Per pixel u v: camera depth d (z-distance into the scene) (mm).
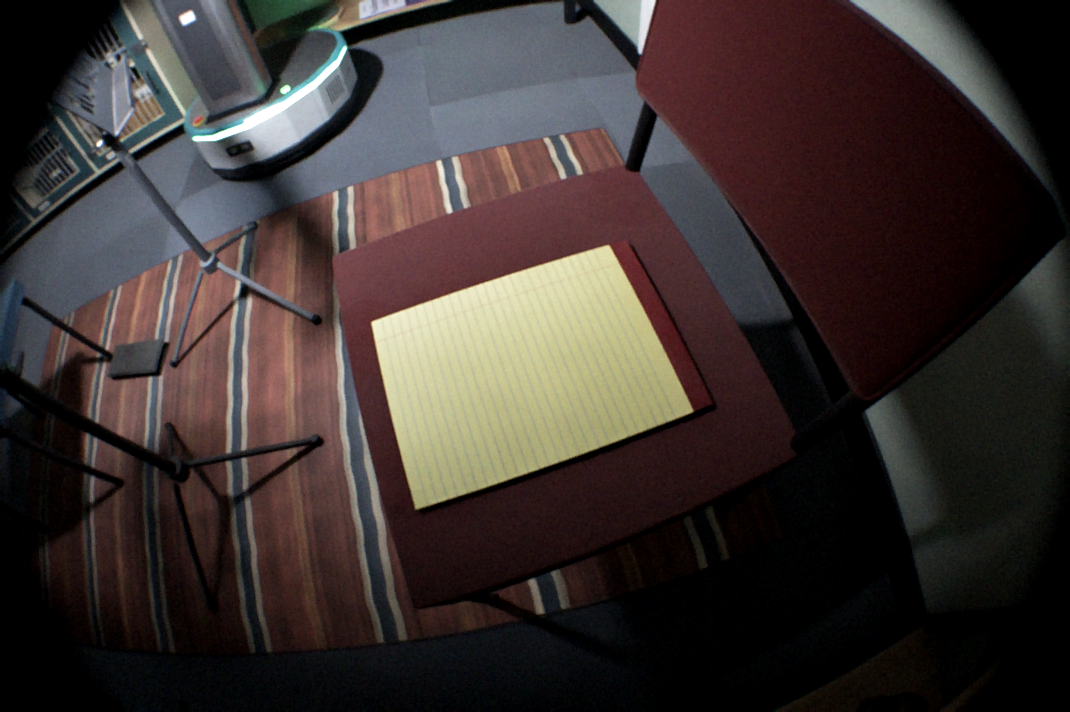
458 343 510
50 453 728
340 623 844
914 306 258
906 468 751
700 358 497
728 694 751
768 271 1123
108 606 833
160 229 1362
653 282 538
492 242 572
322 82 1236
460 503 451
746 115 354
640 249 556
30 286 1386
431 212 1244
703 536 882
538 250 563
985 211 182
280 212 1303
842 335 333
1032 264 166
